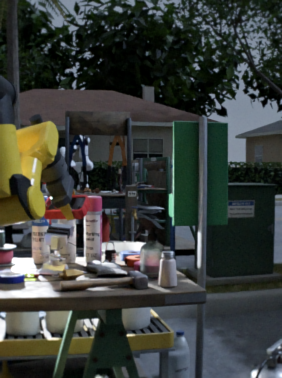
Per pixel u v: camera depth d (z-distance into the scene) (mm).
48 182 1546
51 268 1874
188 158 2684
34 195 1274
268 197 4977
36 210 1269
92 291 1641
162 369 2471
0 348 2279
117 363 1664
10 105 1283
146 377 2700
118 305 1605
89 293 1614
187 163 2683
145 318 2536
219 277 4898
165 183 7828
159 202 8144
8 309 1533
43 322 2593
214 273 4881
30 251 6158
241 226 4925
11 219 1277
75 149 6691
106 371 2729
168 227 7553
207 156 2706
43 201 1315
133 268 2021
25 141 1465
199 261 2679
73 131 6237
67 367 2823
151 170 9480
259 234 4969
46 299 1557
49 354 2329
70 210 1581
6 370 2500
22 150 1483
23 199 1240
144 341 2424
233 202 4899
